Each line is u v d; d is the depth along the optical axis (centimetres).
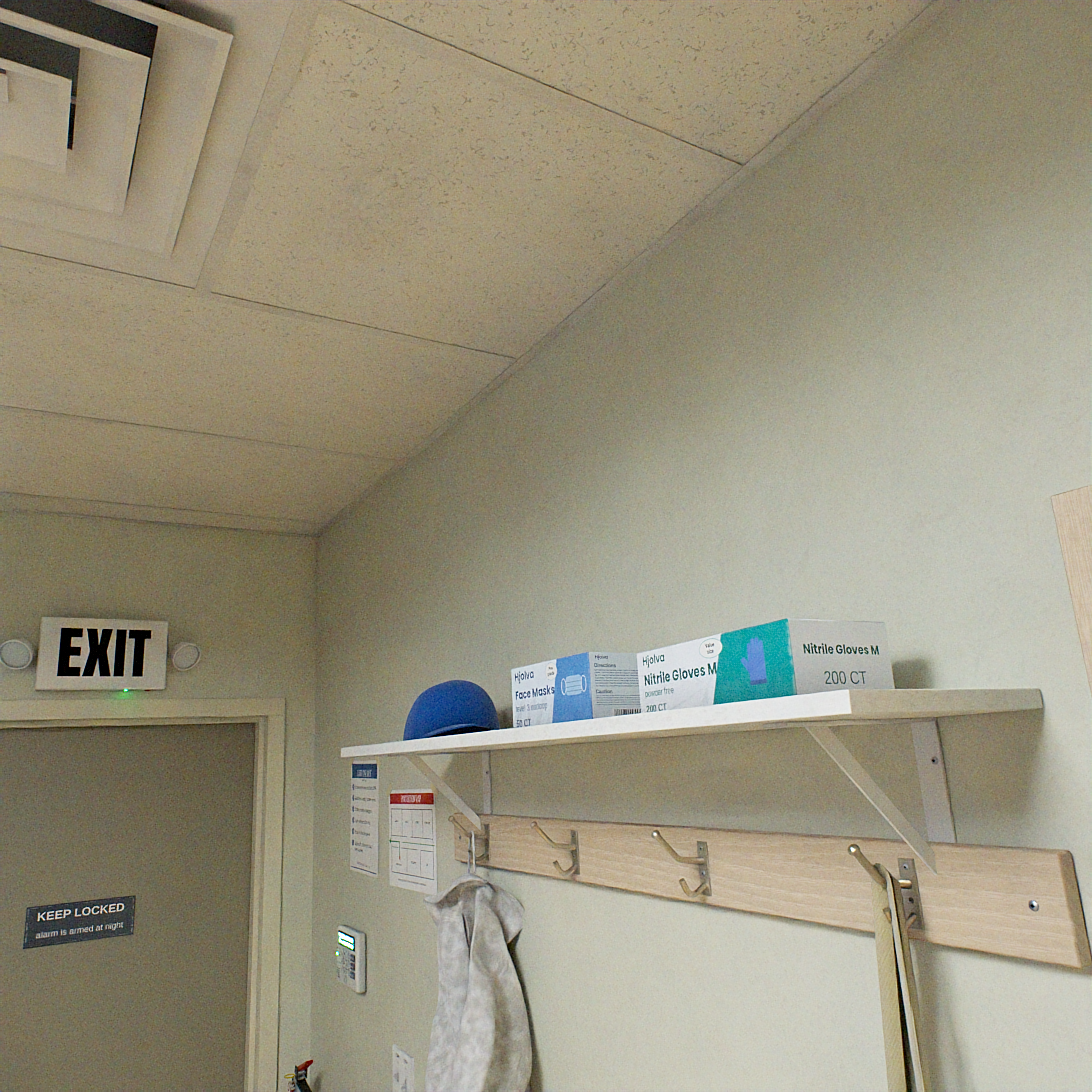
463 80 95.6
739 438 111.2
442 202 116.1
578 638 140.2
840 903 89.4
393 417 186.8
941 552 84.8
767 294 108.9
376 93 96.8
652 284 130.5
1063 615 74.3
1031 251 79.4
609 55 93.2
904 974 77.1
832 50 94.1
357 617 237.8
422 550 201.0
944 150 88.3
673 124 103.9
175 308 138.8
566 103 99.3
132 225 120.1
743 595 108.2
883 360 92.7
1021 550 77.9
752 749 104.7
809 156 104.6
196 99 96.5
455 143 105.2
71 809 234.4
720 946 106.6
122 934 233.3
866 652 79.4
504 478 167.8
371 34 89.0
